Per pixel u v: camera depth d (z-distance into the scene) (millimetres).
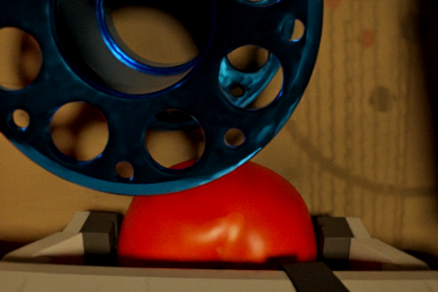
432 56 170
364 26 168
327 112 178
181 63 163
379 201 188
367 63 172
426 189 185
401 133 179
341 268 150
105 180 121
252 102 178
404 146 181
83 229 148
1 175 191
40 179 190
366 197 187
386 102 175
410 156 182
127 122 119
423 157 182
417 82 173
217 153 118
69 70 117
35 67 177
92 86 118
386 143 181
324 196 188
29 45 174
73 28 131
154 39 172
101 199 192
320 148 182
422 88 174
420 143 180
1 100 116
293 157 184
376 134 180
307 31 109
